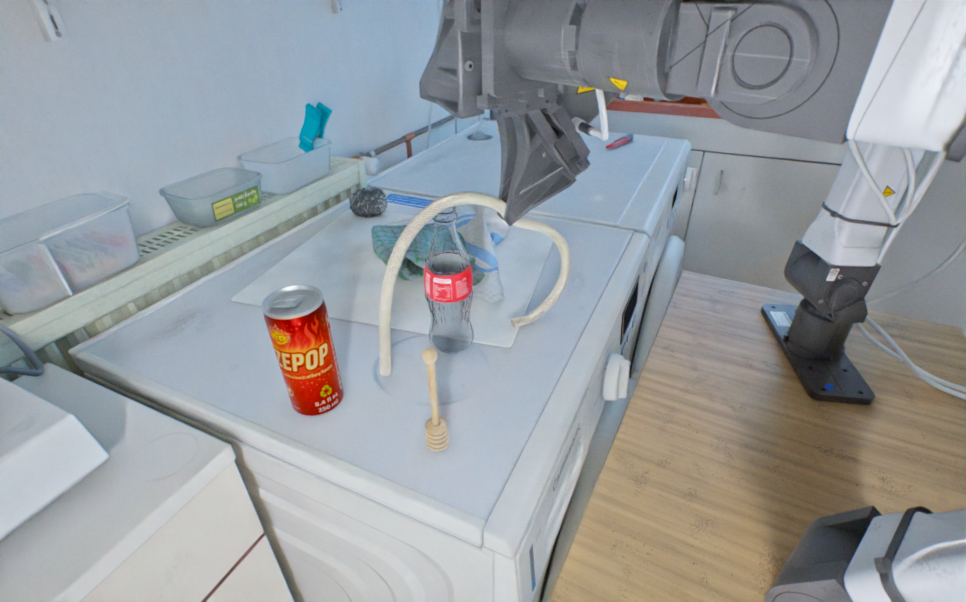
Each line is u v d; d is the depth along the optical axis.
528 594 0.442
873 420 0.571
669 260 1.095
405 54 1.230
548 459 0.451
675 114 1.697
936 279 1.522
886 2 0.168
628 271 0.726
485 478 0.429
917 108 0.173
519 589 0.416
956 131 0.171
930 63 0.167
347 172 0.975
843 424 0.567
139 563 0.408
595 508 0.484
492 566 0.408
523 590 0.424
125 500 0.415
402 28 1.197
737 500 0.488
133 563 0.403
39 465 0.392
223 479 0.470
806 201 1.671
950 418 0.571
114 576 0.390
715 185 1.769
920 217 1.463
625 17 0.243
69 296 0.589
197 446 0.462
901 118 0.177
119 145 0.694
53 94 0.614
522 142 0.456
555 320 0.623
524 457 0.448
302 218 0.906
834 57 0.184
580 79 0.283
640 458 0.533
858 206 0.539
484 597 0.440
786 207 1.706
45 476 0.393
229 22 0.799
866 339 0.696
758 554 0.442
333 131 1.064
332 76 1.026
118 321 0.654
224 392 0.526
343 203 0.956
